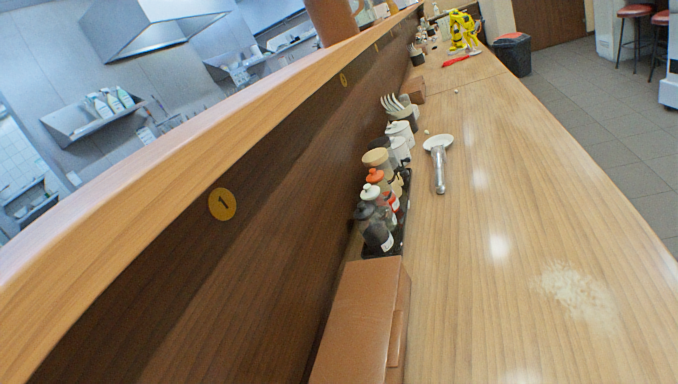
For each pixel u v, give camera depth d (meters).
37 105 1.802
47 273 0.096
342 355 0.331
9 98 1.608
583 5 3.541
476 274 0.427
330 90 0.707
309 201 0.515
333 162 0.637
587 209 0.440
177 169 0.166
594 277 0.348
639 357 0.256
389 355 0.311
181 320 0.257
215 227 0.321
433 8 5.509
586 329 0.303
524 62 3.253
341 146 0.695
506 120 0.795
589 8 3.541
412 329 0.392
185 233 0.284
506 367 0.306
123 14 2.052
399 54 1.837
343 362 0.323
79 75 2.138
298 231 0.465
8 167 3.017
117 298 0.211
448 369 0.330
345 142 0.723
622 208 0.413
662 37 2.370
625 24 2.501
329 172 0.610
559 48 3.724
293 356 0.385
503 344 0.329
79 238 0.111
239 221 0.356
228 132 0.211
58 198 3.469
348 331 0.356
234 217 0.350
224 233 0.331
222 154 0.201
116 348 0.199
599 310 0.313
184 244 0.281
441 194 0.628
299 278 0.440
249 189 0.385
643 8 2.095
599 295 0.327
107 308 0.202
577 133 2.005
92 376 0.176
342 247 0.589
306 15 6.049
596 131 1.935
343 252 0.588
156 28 2.932
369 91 1.018
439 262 0.474
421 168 0.755
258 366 0.326
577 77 2.770
